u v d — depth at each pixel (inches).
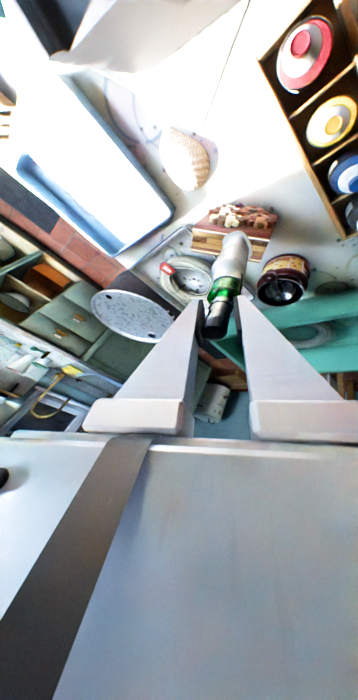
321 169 14.96
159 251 24.85
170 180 18.41
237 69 12.50
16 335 59.21
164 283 27.03
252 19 11.04
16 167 20.09
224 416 113.73
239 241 8.17
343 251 19.30
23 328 59.65
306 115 13.09
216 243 16.80
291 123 13.25
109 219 23.15
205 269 23.60
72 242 66.42
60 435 2.46
